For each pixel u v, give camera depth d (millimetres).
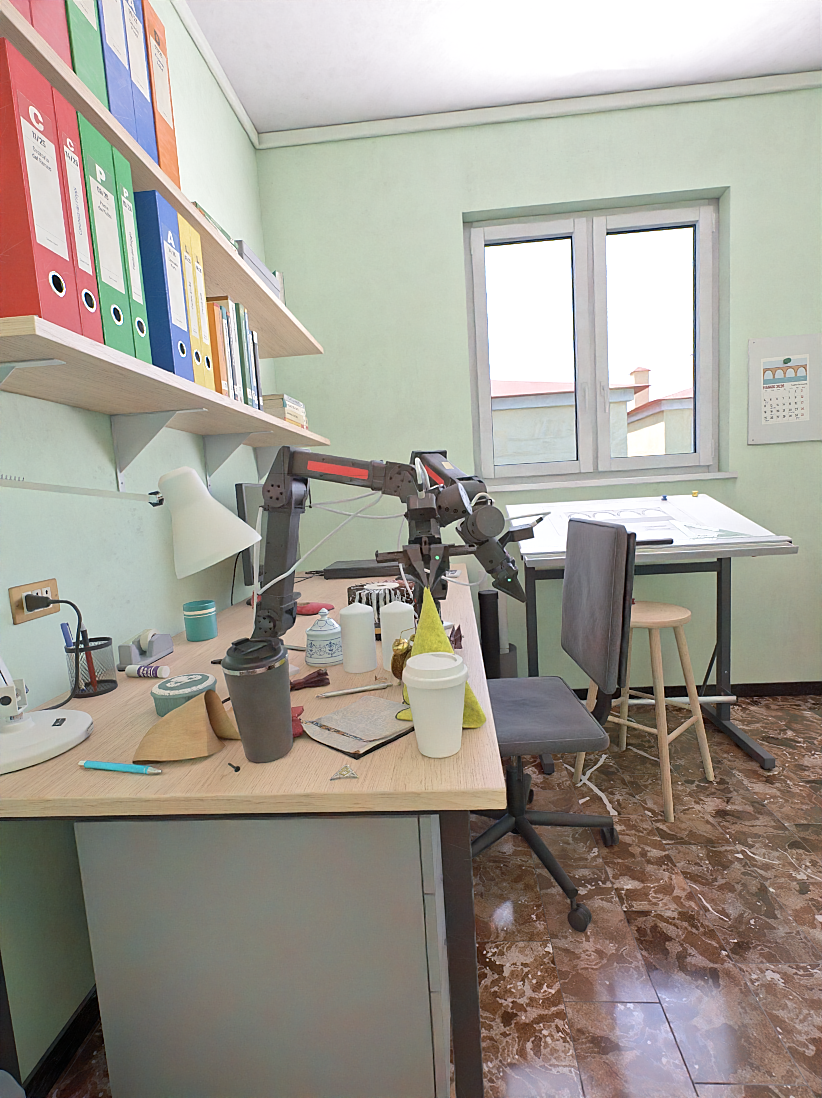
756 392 2441
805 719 2337
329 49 2016
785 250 2376
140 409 1262
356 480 973
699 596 2575
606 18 1953
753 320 2418
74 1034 1079
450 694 691
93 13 881
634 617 1769
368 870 829
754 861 1501
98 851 857
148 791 671
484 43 2031
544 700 1550
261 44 1976
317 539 2670
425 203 2455
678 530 2045
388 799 642
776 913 1319
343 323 2541
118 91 937
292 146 2466
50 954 1043
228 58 2029
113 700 1003
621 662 1330
